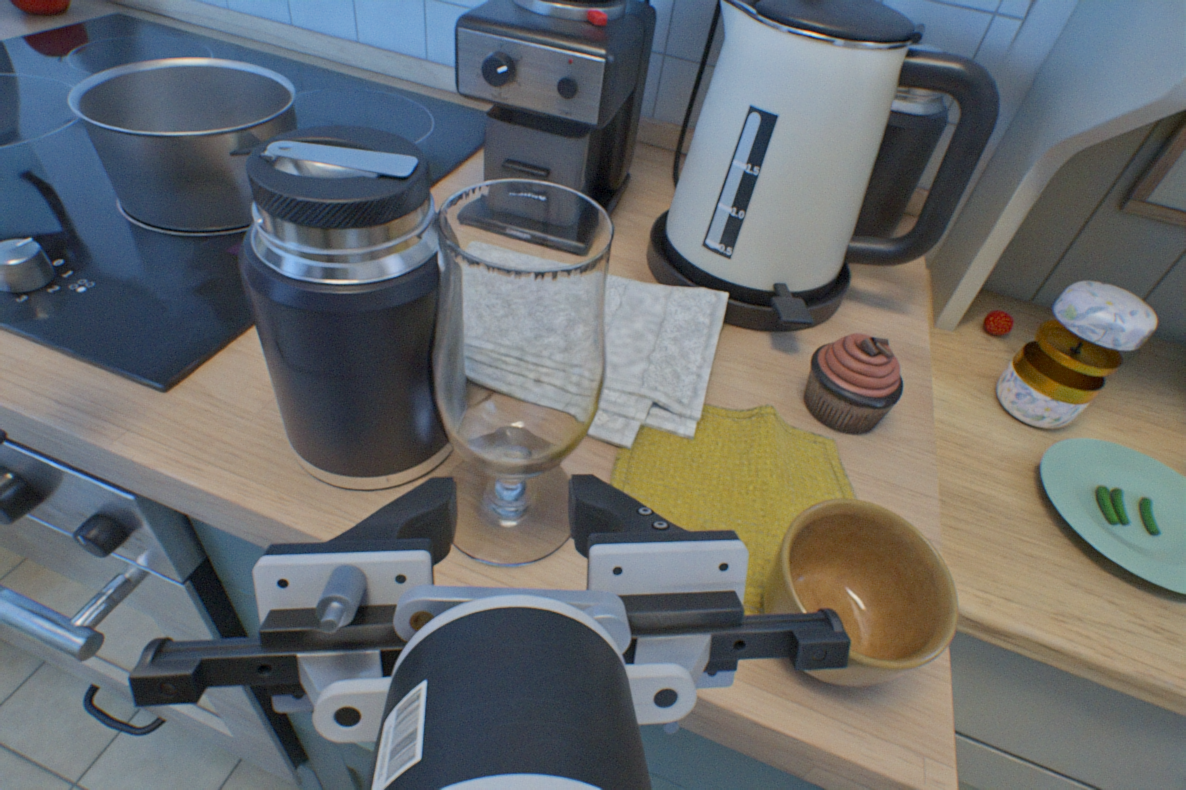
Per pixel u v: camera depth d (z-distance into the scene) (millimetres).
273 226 280
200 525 455
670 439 430
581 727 116
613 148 612
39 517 497
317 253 279
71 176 569
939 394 597
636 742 127
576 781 104
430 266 307
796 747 309
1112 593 458
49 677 1099
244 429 396
